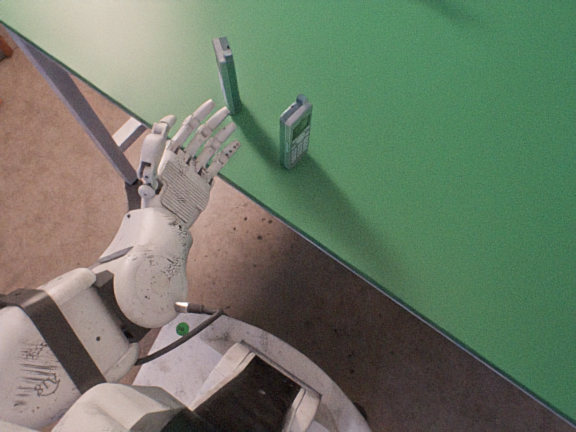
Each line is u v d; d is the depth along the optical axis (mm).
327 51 753
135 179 1459
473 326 591
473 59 754
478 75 742
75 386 335
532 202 659
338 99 718
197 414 495
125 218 459
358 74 737
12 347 313
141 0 786
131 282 382
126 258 393
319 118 704
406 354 1301
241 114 704
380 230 638
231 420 536
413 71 742
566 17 795
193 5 784
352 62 746
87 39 752
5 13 769
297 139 602
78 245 1398
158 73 729
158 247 417
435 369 1287
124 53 742
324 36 765
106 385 320
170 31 761
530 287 612
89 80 721
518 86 736
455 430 1229
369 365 1287
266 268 1385
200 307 406
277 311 1338
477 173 675
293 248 1411
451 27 779
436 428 1230
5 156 1506
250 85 724
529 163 683
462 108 717
